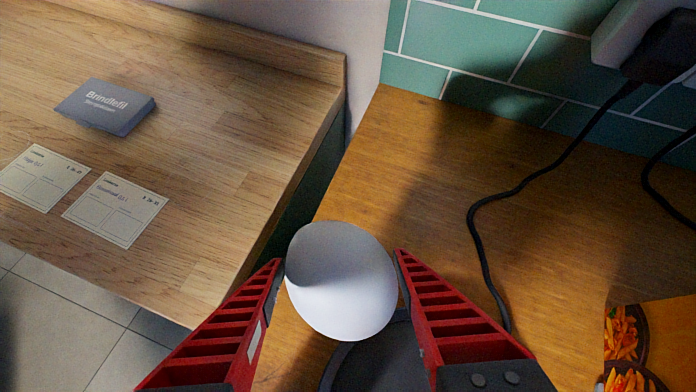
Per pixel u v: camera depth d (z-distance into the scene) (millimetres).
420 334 114
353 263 148
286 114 448
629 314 270
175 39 526
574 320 298
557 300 307
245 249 345
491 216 352
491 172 382
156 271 331
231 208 370
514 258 328
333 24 413
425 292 134
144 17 510
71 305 1146
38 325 1109
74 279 1192
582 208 360
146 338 1098
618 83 335
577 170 387
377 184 369
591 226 349
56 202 367
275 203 376
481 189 369
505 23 326
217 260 338
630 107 351
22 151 404
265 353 277
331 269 145
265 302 132
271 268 159
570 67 339
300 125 438
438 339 103
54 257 336
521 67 359
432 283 134
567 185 375
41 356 1062
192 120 437
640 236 344
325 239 153
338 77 463
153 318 1131
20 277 1191
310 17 417
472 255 328
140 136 421
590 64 329
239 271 337
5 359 1055
